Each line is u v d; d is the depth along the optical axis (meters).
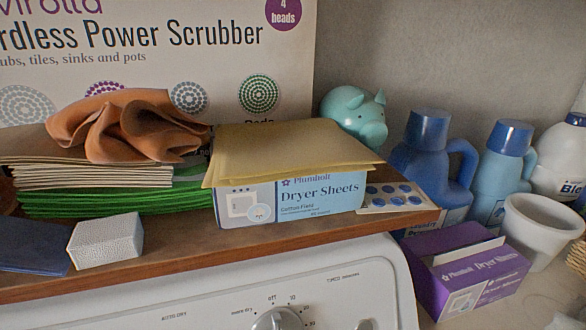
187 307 0.307
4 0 0.254
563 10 0.536
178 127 0.265
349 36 0.446
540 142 0.632
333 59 0.456
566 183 0.597
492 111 0.609
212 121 0.366
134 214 0.269
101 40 0.292
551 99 0.645
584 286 0.490
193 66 0.329
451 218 0.535
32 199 0.253
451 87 0.548
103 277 0.243
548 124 0.684
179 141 0.258
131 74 0.314
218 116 0.365
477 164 0.539
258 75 0.355
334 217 0.312
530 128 0.521
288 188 0.283
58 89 0.301
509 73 0.572
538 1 0.511
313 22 0.344
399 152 0.493
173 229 0.290
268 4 0.321
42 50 0.281
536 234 0.481
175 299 0.304
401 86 0.515
